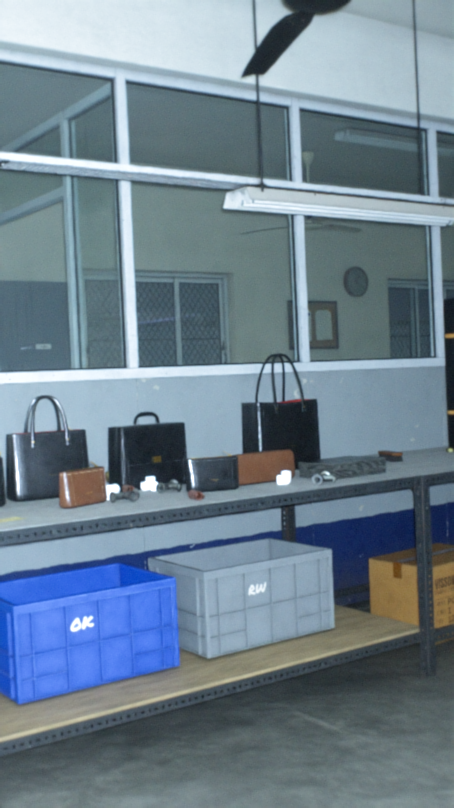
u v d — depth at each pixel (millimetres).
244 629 3506
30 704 3009
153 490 3539
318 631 3693
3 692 3102
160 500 3249
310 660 3386
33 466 3404
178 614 3579
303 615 3668
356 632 3685
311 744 3096
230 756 3027
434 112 5211
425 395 5282
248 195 3670
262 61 3258
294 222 4775
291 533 4394
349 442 4960
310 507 4810
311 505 4813
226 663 3358
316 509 4832
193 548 4410
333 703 3476
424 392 5277
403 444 5184
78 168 3266
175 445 3693
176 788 2804
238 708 3468
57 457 3448
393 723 3248
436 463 4106
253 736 3189
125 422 4209
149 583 3264
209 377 4463
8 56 3898
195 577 3441
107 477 3701
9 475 3411
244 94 4580
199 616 3440
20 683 2996
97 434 4130
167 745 3142
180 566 3523
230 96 4544
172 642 3330
